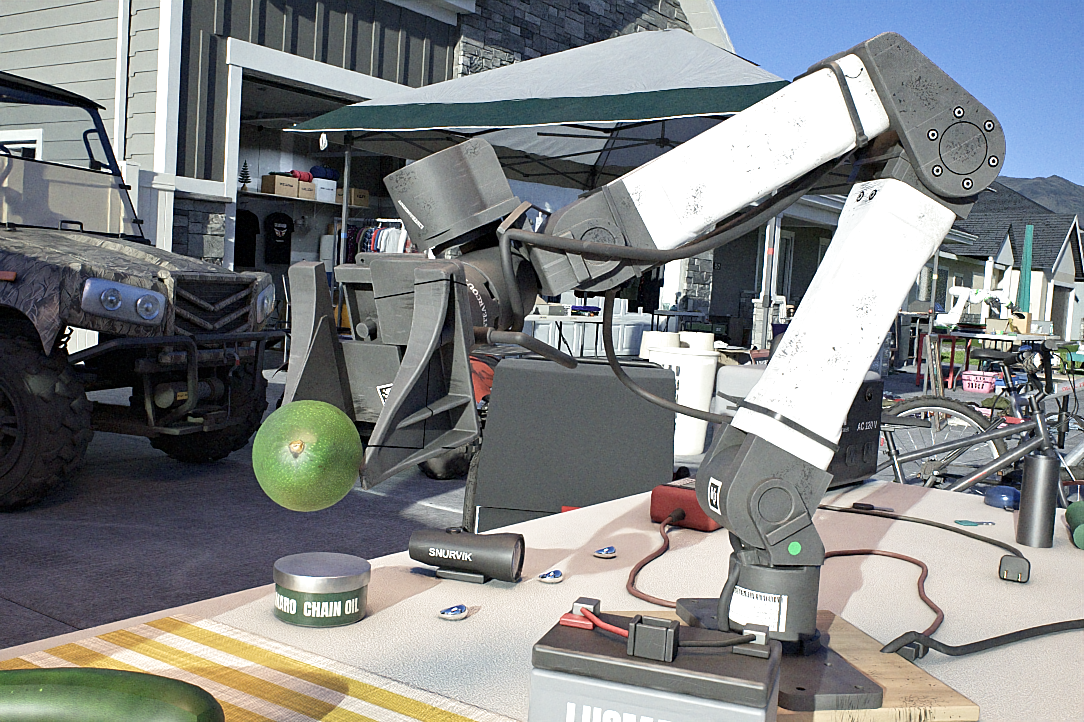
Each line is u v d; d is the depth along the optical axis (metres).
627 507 1.296
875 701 0.671
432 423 0.600
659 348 7.003
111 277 4.107
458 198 0.672
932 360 8.909
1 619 2.939
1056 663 0.815
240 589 3.350
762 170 0.709
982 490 6.116
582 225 0.674
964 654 0.815
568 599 0.900
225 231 9.857
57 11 10.177
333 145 20.498
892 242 0.726
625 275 0.689
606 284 0.687
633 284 14.077
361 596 0.807
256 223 12.316
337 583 0.786
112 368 5.302
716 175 0.704
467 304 0.591
